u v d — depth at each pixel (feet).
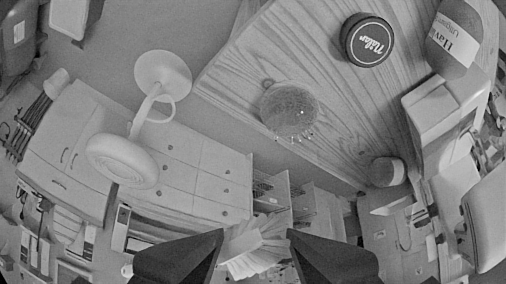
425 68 0.597
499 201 0.191
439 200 0.886
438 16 0.350
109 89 3.436
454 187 0.815
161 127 3.773
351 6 0.457
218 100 0.762
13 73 1.043
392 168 1.024
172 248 0.226
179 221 3.234
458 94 0.455
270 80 0.693
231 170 4.665
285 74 0.672
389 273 5.773
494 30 0.277
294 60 0.626
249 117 0.844
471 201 0.319
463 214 0.410
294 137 0.963
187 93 3.685
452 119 0.490
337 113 0.832
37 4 0.880
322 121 0.873
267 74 0.672
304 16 0.499
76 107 2.684
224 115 4.294
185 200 3.384
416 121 0.600
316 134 0.949
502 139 0.419
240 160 5.067
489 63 0.447
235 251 0.346
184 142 4.054
